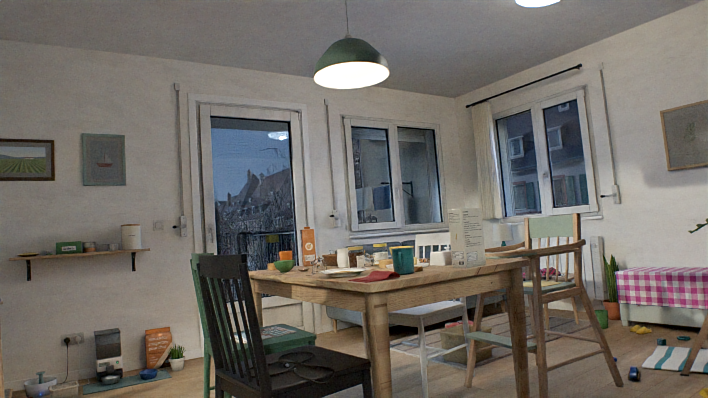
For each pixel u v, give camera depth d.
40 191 3.132
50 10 2.775
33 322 3.027
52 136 3.207
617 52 3.867
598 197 4.067
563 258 4.268
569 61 4.259
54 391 2.659
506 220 4.953
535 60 4.414
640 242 3.755
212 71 3.923
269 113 4.163
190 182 3.727
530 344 2.118
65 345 3.110
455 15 3.350
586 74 4.120
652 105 3.640
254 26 3.287
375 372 1.463
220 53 3.709
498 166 5.032
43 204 3.135
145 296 3.448
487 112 4.958
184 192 3.693
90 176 3.311
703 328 2.251
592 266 4.044
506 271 1.849
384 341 1.465
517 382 1.851
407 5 3.150
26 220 3.068
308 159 4.345
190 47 3.542
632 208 3.806
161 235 3.560
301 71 4.276
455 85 5.054
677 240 3.507
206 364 2.177
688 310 3.105
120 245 3.389
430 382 2.630
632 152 3.793
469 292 1.719
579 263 2.343
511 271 1.863
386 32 3.566
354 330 4.246
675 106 3.490
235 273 1.377
